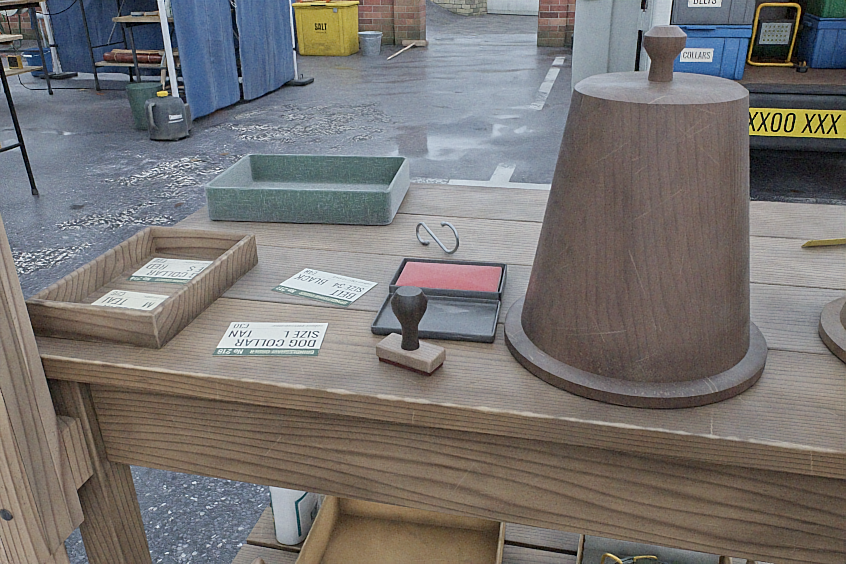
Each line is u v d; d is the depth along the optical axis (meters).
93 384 0.677
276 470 0.669
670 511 0.587
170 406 0.666
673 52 0.525
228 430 0.662
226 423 0.659
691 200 0.510
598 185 0.527
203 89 5.095
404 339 0.593
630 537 0.607
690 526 0.589
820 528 0.562
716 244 0.524
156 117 4.605
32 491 0.630
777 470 0.510
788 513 0.563
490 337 0.631
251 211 0.920
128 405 0.678
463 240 0.860
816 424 0.521
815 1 3.409
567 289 0.561
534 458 0.597
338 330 0.661
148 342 0.633
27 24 10.365
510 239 0.860
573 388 0.558
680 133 0.497
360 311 0.695
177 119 4.655
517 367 0.598
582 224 0.542
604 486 0.592
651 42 0.526
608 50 3.101
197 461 0.688
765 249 0.820
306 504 1.119
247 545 1.130
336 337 0.649
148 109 4.540
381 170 1.046
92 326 0.640
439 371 0.594
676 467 0.569
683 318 0.533
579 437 0.536
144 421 0.682
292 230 0.899
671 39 0.519
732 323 0.553
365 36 8.206
